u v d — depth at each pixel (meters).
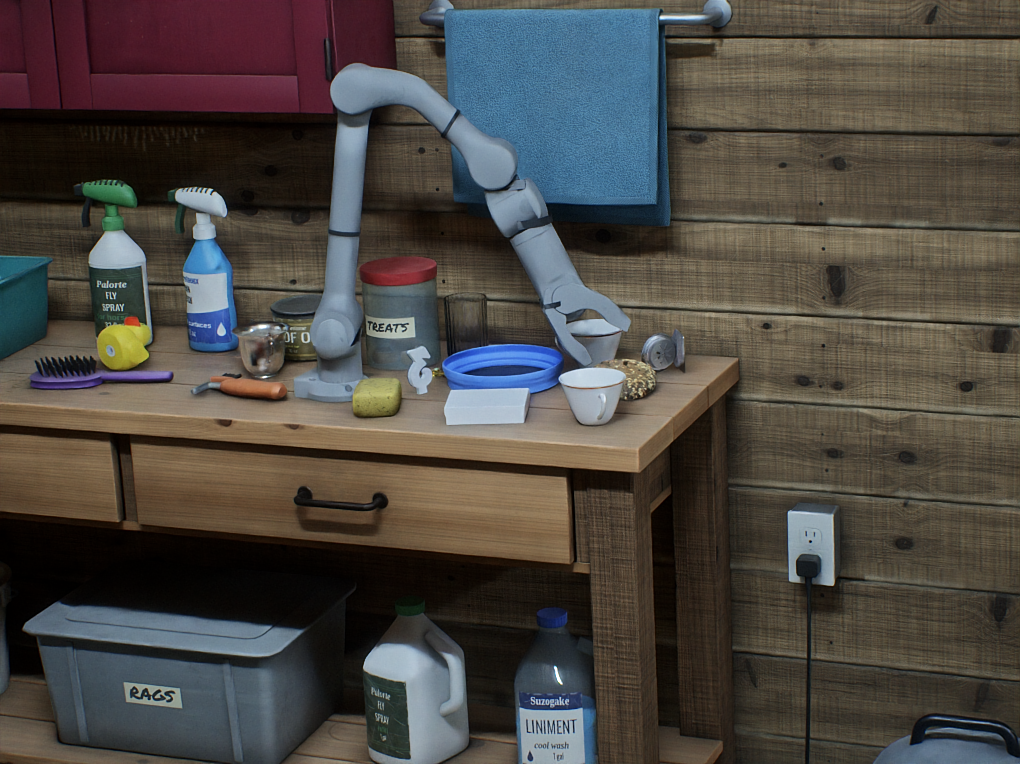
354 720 3.838
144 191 3.917
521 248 3.400
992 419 3.466
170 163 3.883
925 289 3.450
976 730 3.244
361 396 3.372
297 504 3.381
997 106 3.337
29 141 3.977
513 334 3.727
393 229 3.758
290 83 3.498
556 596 3.826
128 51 3.598
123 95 3.614
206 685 3.658
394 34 3.659
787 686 3.710
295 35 3.474
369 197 3.759
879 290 3.477
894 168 3.420
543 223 3.390
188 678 3.666
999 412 3.458
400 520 3.366
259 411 3.440
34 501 3.607
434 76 3.657
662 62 3.444
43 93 3.668
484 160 3.366
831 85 3.420
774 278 3.535
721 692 3.673
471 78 3.529
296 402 3.475
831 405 3.559
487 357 3.592
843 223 3.472
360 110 3.360
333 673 3.842
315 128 3.763
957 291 3.433
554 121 3.493
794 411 3.580
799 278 3.520
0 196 4.031
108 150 3.922
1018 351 3.422
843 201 3.462
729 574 3.676
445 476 3.319
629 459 3.184
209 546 4.060
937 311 3.452
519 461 3.250
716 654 3.652
